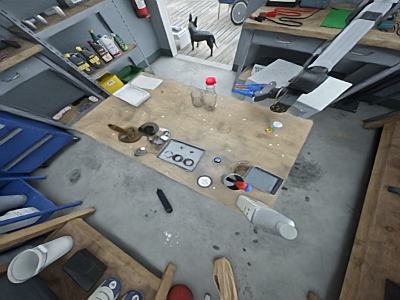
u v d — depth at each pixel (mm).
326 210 1064
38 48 896
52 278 823
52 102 1385
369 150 1246
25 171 1240
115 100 727
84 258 827
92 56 1199
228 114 628
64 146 1530
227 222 1080
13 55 842
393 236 787
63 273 829
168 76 1930
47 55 1158
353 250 827
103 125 657
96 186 1294
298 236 1005
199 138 583
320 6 876
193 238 1050
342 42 285
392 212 838
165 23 1666
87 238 903
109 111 695
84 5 1001
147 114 666
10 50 874
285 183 1175
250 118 609
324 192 1121
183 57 2105
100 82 1469
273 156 523
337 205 1073
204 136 586
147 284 777
